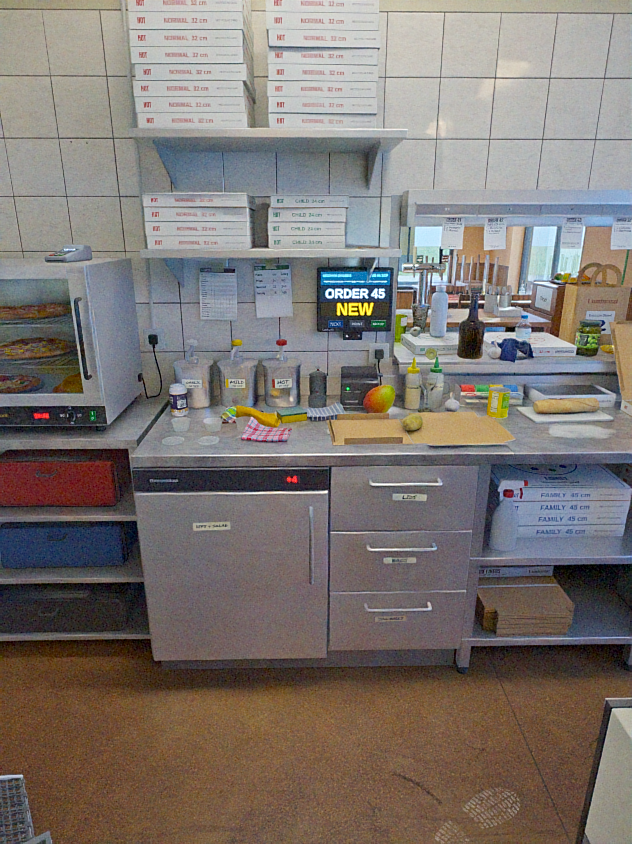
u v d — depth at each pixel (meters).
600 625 2.115
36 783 1.684
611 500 2.015
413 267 4.321
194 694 2.007
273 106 1.736
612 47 2.020
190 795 1.648
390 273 2.189
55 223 2.176
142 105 1.736
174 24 1.666
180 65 1.702
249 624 1.946
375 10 1.669
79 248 1.943
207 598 1.908
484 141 2.112
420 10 1.974
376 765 1.741
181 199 1.824
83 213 2.166
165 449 1.800
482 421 2.053
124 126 2.071
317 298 2.218
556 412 2.092
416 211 2.047
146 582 1.882
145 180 2.132
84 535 2.077
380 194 2.166
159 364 2.366
